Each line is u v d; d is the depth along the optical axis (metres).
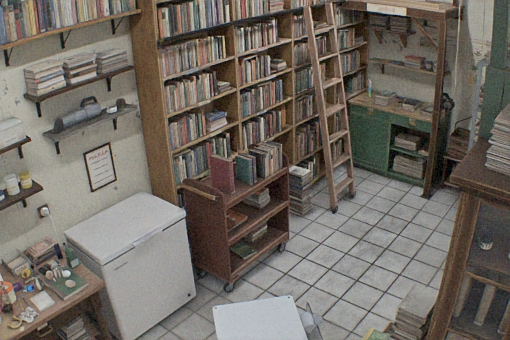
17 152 2.922
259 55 4.205
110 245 3.113
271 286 4.008
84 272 2.933
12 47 2.531
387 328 3.222
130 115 3.610
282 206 4.139
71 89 2.887
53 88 2.808
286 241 4.586
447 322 1.747
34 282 2.705
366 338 2.637
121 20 3.141
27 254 3.051
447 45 4.976
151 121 3.609
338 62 4.669
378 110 5.336
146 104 3.569
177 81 3.530
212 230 3.721
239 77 4.037
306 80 4.831
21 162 2.966
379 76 5.747
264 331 2.386
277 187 4.203
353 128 5.665
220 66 4.038
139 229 3.279
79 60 2.892
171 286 3.600
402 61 5.452
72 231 3.274
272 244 4.187
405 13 4.445
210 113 4.033
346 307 3.718
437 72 4.503
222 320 2.471
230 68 3.971
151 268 3.377
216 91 3.860
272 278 4.102
